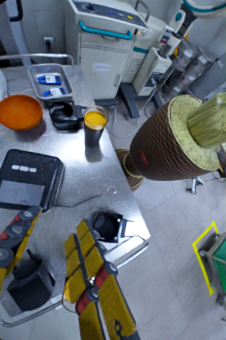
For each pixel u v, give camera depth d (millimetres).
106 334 857
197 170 360
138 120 1598
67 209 309
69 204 314
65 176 327
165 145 369
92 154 372
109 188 365
